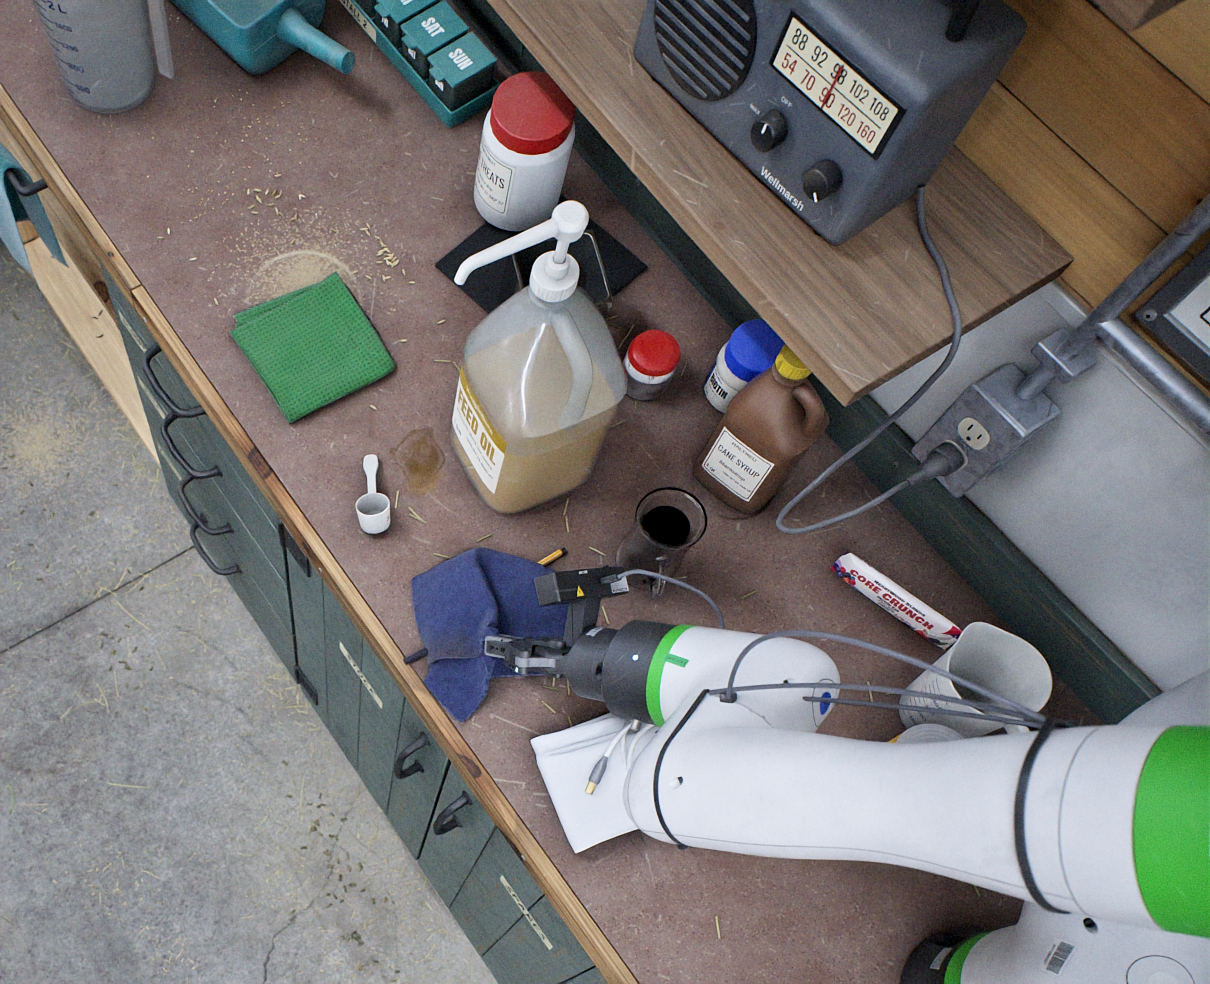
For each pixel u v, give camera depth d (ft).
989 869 2.449
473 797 4.563
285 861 6.960
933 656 4.232
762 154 3.375
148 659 7.396
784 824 2.808
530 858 3.986
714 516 4.422
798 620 4.279
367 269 4.798
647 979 3.850
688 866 3.975
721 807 2.923
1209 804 2.121
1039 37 3.187
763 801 2.833
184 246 4.831
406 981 6.727
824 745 2.803
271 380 4.565
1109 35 3.045
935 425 3.897
